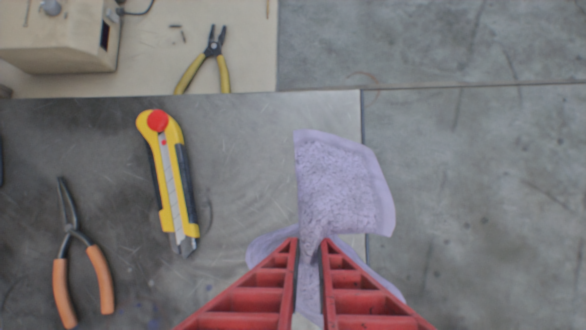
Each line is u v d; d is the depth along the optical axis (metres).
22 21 0.566
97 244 0.437
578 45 1.390
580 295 1.216
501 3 1.446
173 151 0.435
